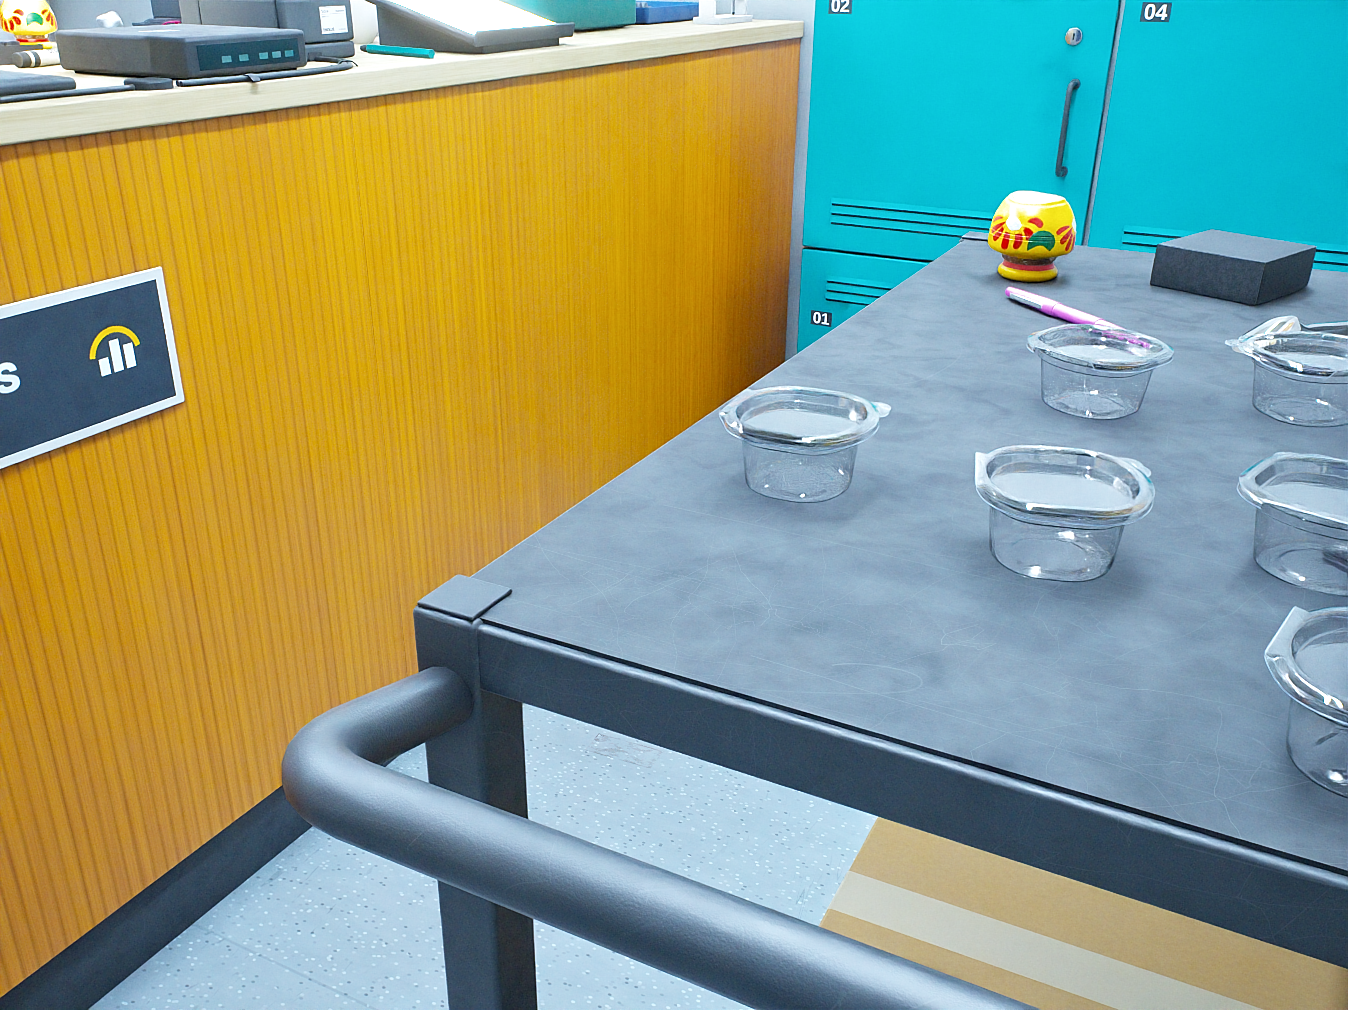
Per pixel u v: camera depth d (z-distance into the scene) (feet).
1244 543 1.700
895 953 2.762
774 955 1.017
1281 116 5.713
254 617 4.648
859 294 6.993
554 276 6.023
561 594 1.549
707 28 7.206
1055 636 1.464
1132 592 1.566
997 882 2.975
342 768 1.233
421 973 4.507
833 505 1.806
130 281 3.848
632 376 6.953
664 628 1.473
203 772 4.576
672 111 6.751
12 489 3.647
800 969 1.006
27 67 4.442
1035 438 2.062
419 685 1.466
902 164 6.608
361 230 4.743
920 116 6.472
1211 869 1.143
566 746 5.791
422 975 4.499
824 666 1.398
